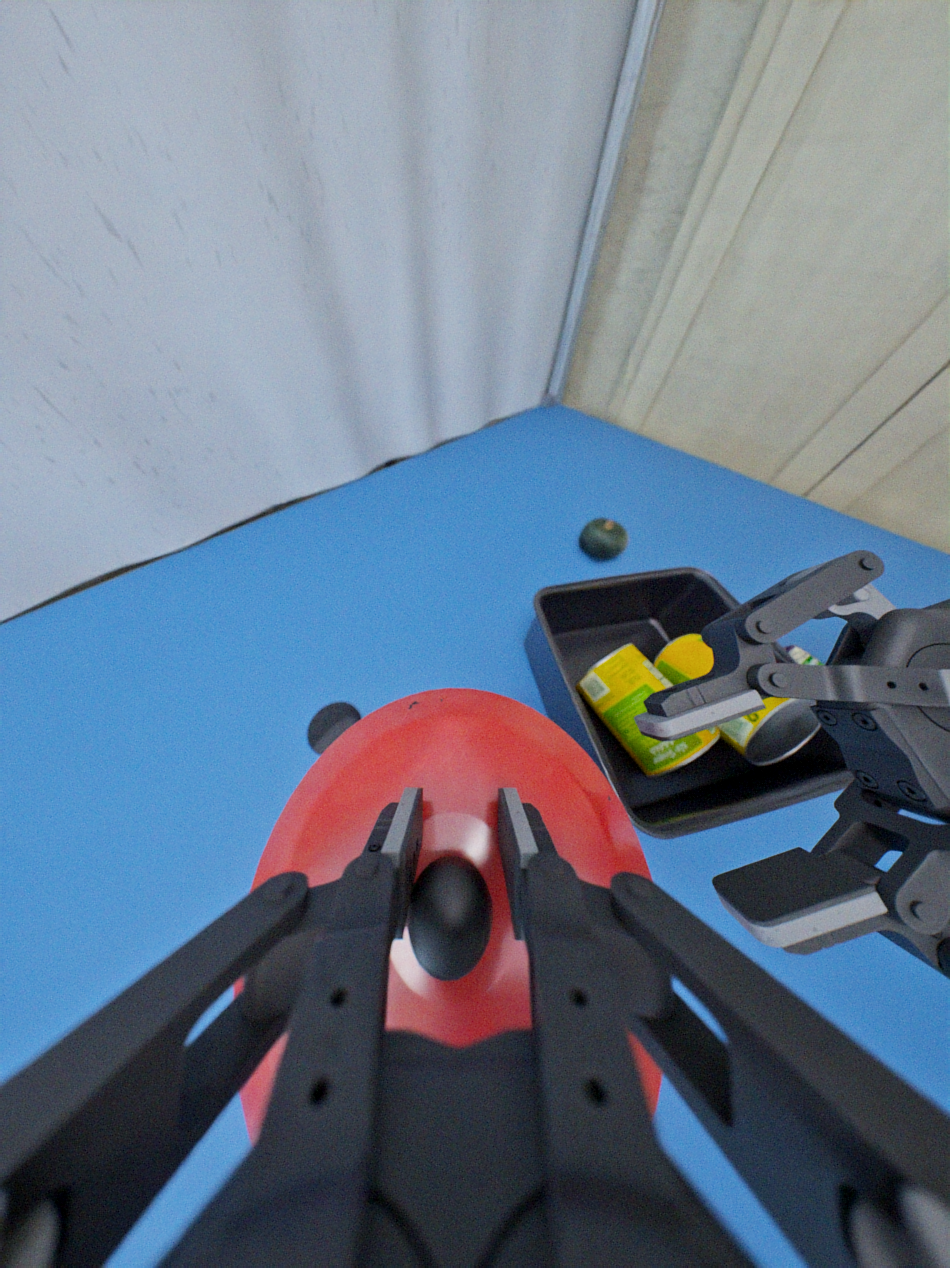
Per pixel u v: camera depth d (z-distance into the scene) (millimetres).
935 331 470
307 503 534
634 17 453
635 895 65
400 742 140
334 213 367
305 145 322
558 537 503
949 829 89
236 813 265
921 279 457
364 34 301
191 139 270
